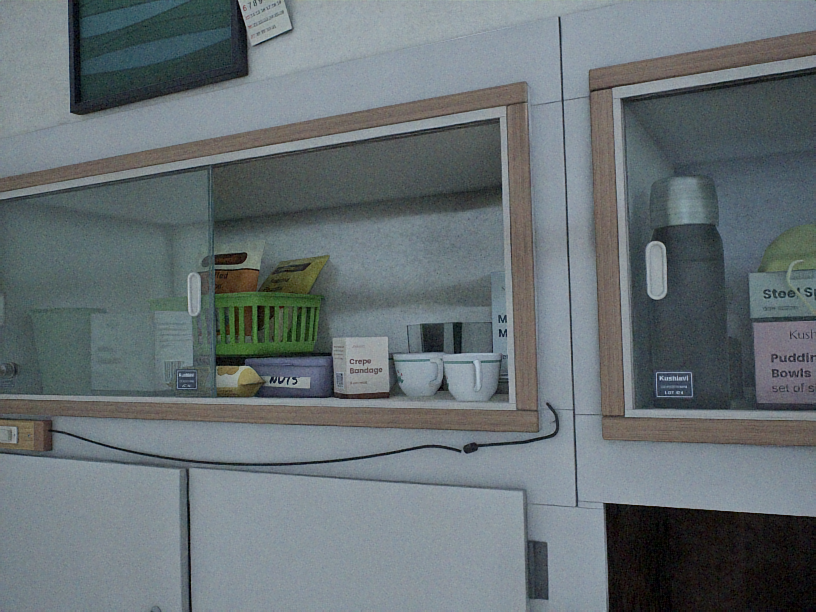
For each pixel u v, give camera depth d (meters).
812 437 0.719
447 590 0.884
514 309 0.857
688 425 0.770
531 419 0.844
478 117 0.884
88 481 1.142
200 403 1.062
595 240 0.818
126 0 1.163
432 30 0.940
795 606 1.127
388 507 0.922
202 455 1.079
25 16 1.292
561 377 0.849
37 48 1.275
